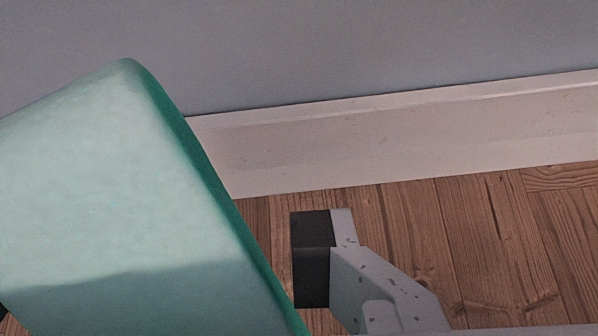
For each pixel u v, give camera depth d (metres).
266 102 0.429
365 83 0.415
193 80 0.392
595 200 0.450
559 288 0.416
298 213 0.107
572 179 0.462
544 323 0.404
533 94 0.414
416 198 0.467
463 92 0.416
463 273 0.429
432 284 0.427
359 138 0.459
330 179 0.488
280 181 0.492
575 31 0.376
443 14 0.347
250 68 0.384
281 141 0.452
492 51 0.390
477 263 0.432
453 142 0.481
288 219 0.469
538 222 0.445
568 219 0.444
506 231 0.444
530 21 0.362
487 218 0.451
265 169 0.500
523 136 0.482
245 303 0.095
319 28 0.350
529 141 0.488
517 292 0.418
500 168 0.477
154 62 0.369
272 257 0.452
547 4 0.347
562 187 0.459
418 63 0.396
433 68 0.404
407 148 0.485
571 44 0.390
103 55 0.358
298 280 0.100
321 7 0.331
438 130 0.457
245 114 0.426
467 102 0.417
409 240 0.448
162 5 0.319
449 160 0.486
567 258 0.427
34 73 0.370
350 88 0.420
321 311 0.425
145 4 0.317
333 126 0.435
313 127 0.434
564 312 0.407
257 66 0.383
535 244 0.436
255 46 0.361
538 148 0.483
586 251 0.429
